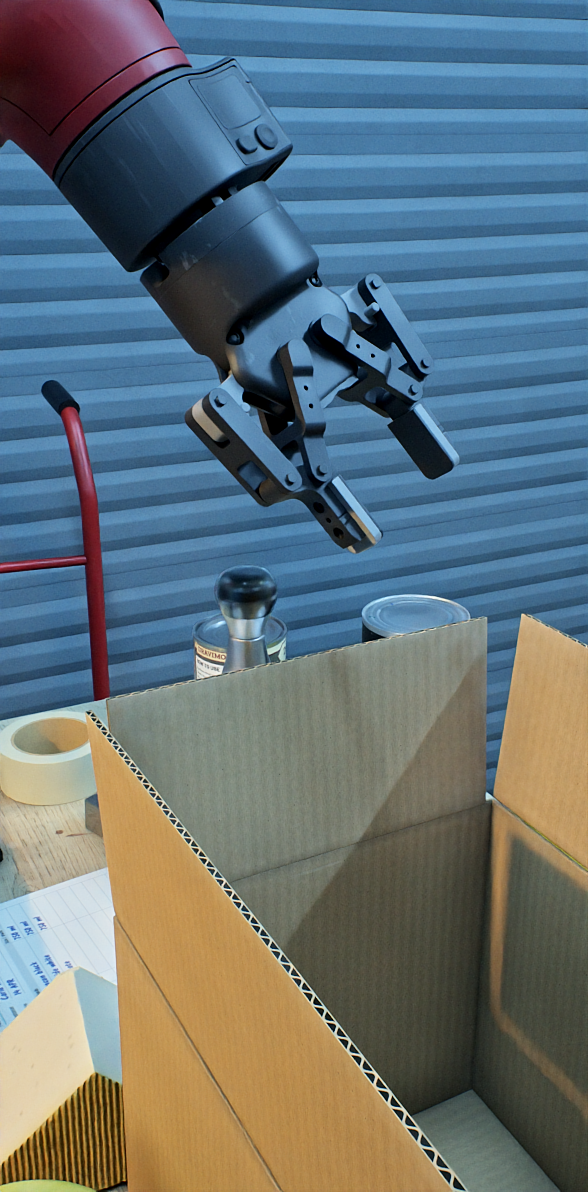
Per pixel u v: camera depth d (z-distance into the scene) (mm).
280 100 1938
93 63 502
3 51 490
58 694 2091
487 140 2123
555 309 2315
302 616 2267
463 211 2143
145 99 508
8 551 1969
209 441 536
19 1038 768
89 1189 626
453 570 2401
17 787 1141
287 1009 395
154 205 516
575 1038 686
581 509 2500
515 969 729
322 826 661
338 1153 383
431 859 710
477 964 763
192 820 619
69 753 1141
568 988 682
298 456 562
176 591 2126
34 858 1059
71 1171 718
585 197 2255
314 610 2275
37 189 1805
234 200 522
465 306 2214
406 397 585
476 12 2041
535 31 2097
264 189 538
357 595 2309
